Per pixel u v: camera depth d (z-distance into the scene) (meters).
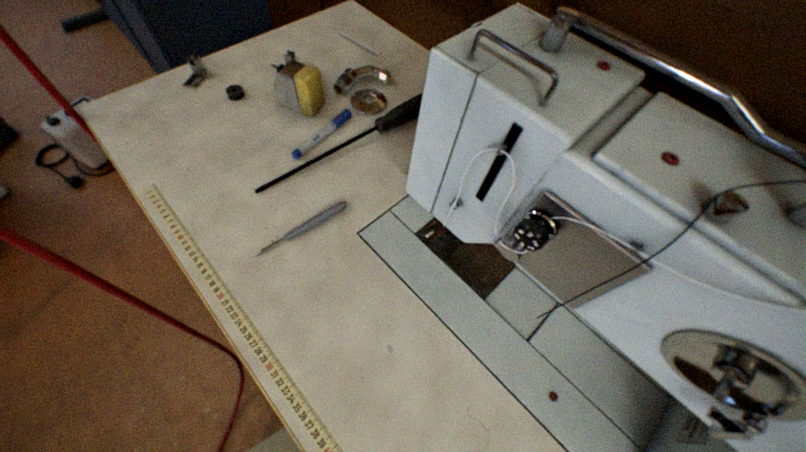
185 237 0.398
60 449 0.920
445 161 0.264
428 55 0.615
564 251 0.220
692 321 0.182
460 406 0.323
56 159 1.421
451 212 0.301
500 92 0.191
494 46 0.213
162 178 0.440
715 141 0.184
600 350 0.358
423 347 0.350
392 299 0.374
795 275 0.143
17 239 0.298
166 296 1.152
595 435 0.317
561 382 0.339
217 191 0.434
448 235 0.415
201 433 0.958
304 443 0.301
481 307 0.374
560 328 0.368
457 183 0.269
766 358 0.162
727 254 0.153
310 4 2.174
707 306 0.171
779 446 0.186
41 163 1.383
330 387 0.325
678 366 0.206
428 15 2.191
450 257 0.404
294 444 0.585
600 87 0.198
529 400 0.329
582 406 0.329
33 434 0.934
